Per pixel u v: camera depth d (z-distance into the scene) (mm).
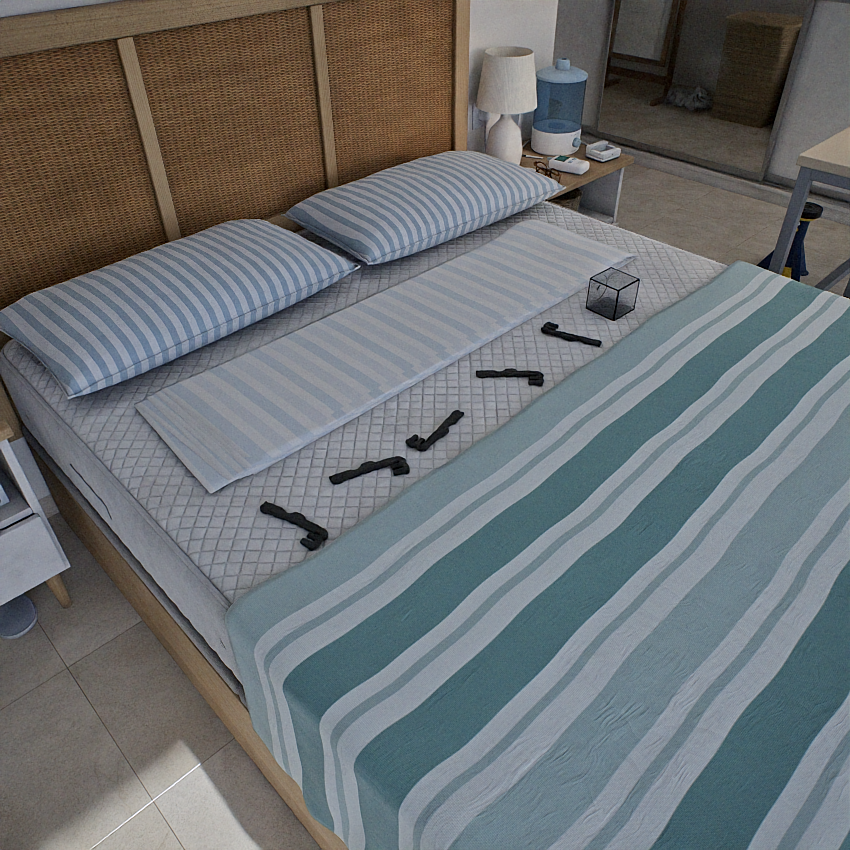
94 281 1484
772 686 904
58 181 1562
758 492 1169
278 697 979
